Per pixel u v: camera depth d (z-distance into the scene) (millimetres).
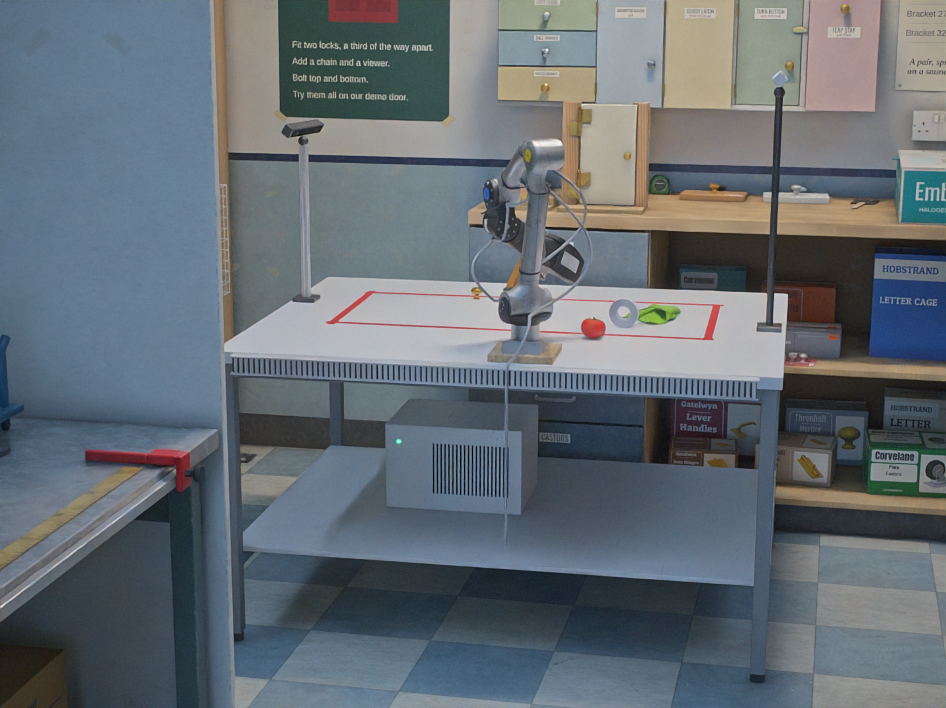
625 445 4810
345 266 5470
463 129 5286
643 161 4735
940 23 4910
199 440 2620
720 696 3722
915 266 4728
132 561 2795
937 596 4319
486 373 3713
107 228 2672
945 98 4957
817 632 4083
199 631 2732
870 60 4749
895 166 5031
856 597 4311
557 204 4866
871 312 5133
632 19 4865
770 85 4841
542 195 3647
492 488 4228
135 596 2808
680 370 3674
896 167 4921
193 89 2591
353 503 4320
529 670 3858
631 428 4795
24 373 2761
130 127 2626
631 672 3848
